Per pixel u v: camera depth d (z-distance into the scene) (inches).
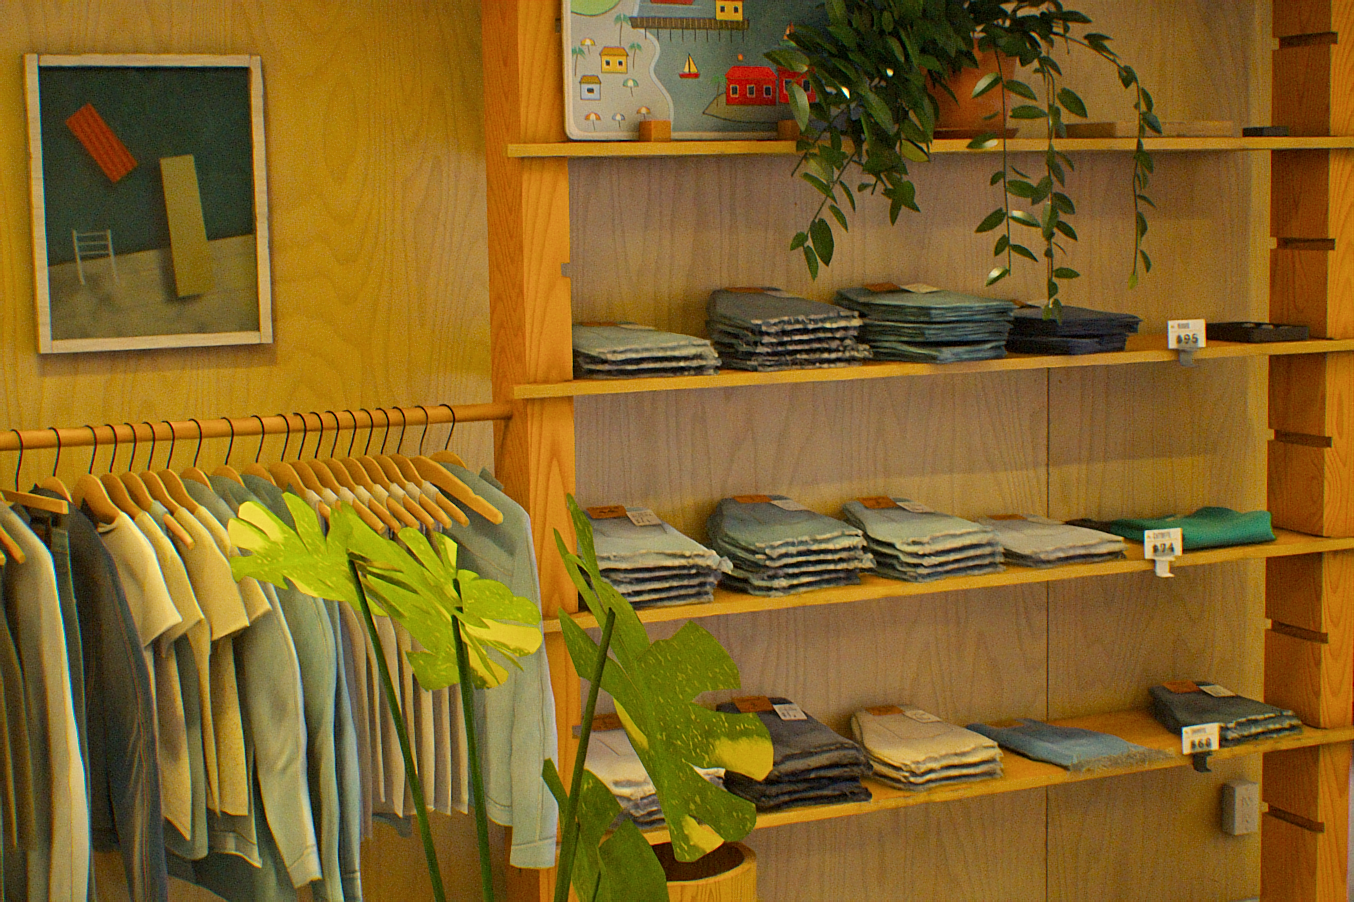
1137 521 185.52
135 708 141.18
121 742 143.10
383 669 82.55
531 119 153.82
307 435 164.14
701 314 176.16
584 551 73.98
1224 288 196.64
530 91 153.58
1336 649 187.82
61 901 140.80
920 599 187.06
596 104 155.48
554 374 156.43
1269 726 185.40
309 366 163.67
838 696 184.78
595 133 155.64
